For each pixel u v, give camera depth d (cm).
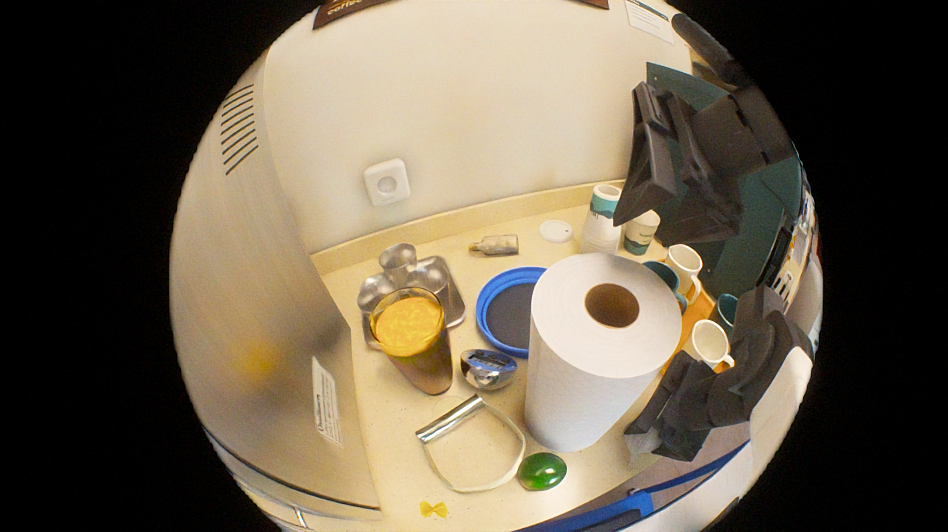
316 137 41.8
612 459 31.0
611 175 72.9
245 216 18.0
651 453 30.3
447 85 45.3
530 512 26.8
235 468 5.7
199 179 8.2
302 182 46.5
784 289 40.5
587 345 18.7
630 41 43.8
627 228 56.8
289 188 45.7
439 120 50.0
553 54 45.3
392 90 42.1
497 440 35.0
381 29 31.0
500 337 46.9
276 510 18.3
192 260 8.6
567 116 57.4
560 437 28.1
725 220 15.6
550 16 37.5
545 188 69.5
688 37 7.9
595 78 51.5
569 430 25.6
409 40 35.4
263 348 18.0
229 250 14.8
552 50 44.5
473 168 59.9
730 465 25.6
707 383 19.6
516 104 52.4
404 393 40.5
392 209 59.6
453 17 34.0
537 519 25.9
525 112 54.3
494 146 57.9
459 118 51.1
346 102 39.9
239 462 7.0
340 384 33.9
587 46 44.7
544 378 22.1
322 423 23.9
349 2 19.9
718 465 36.6
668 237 23.3
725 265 42.7
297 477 13.7
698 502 22.9
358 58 34.1
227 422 8.4
